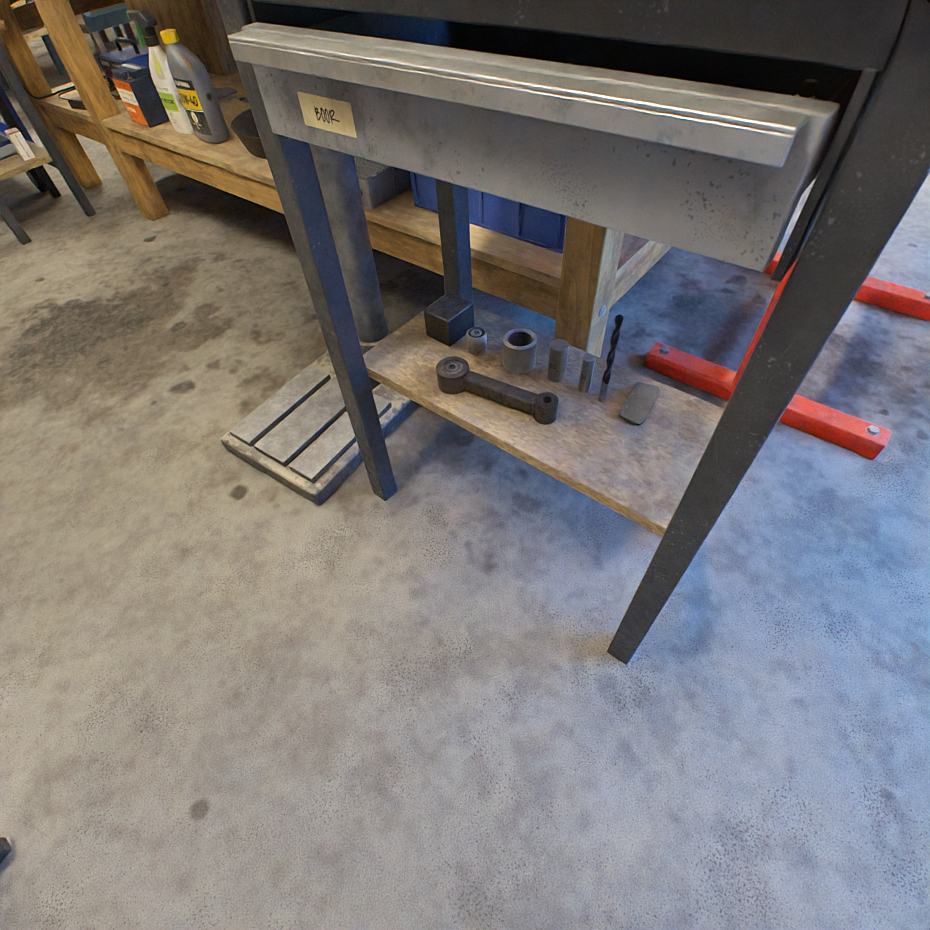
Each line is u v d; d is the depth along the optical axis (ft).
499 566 2.863
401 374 2.427
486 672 2.505
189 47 5.895
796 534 2.875
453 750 2.298
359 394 2.506
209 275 5.044
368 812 2.167
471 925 1.920
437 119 1.154
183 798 2.238
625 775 2.197
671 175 0.920
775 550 2.821
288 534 3.078
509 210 2.998
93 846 2.143
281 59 1.248
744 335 3.989
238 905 1.996
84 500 3.336
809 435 3.320
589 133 0.964
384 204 3.504
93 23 6.386
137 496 3.331
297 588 2.850
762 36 0.775
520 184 1.126
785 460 3.205
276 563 2.957
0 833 2.184
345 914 1.961
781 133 0.734
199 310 4.662
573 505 3.089
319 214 1.856
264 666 2.585
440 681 2.491
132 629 2.751
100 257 5.418
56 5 4.412
